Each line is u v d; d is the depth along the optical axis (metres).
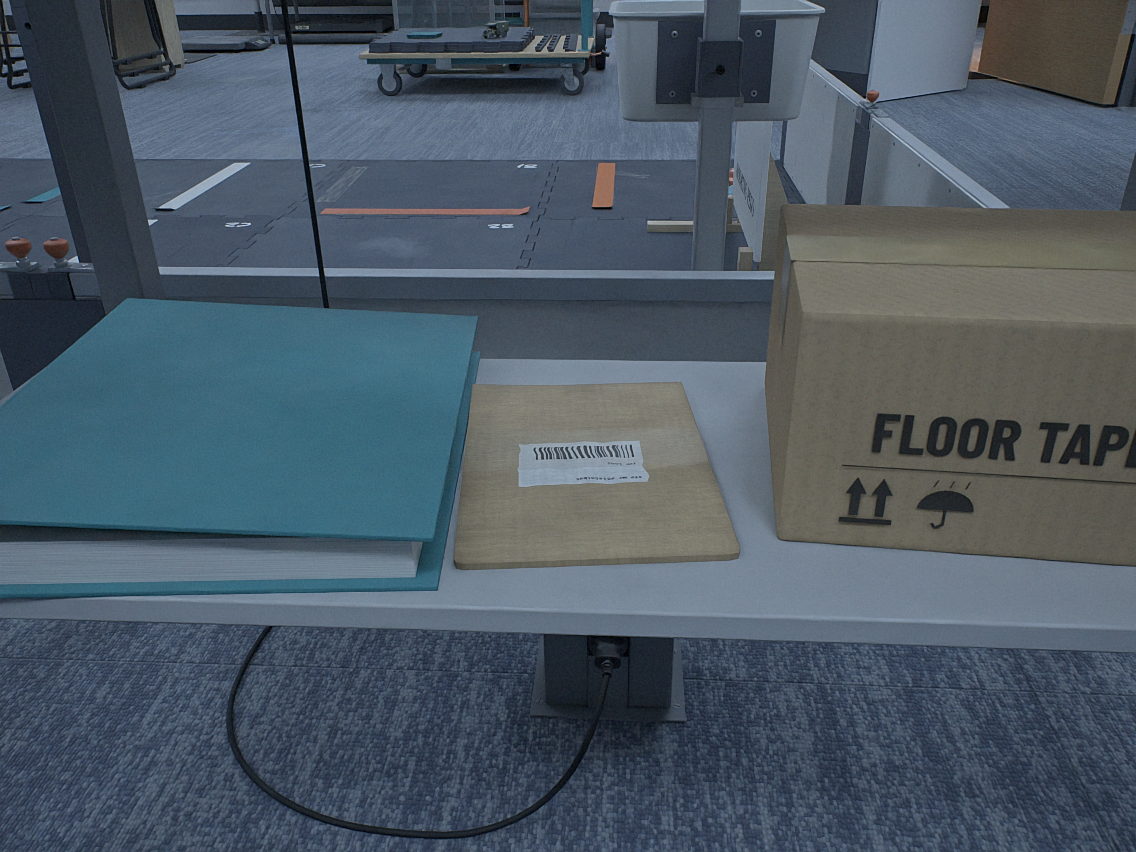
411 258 1.951
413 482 0.500
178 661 0.895
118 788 0.764
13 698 0.856
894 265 0.500
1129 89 3.378
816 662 0.881
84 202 0.814
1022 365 0.439
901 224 0.567
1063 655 0.886
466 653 0.899
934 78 3.716
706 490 0.543
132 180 0.830
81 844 0.718
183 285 0.970
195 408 0.559
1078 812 0.731
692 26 1.145
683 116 1.207
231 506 0.470
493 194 2.412
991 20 4.056
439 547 0.499
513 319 0.992
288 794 0.755
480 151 2.928
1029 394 0.445
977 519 0.479
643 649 0.797
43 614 0.477
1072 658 0.882
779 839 0.712
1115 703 0.831
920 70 3.655
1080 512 0.469
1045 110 3.393
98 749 0.801
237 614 0.470
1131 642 0.443
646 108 1.205
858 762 0.776
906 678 0.861
